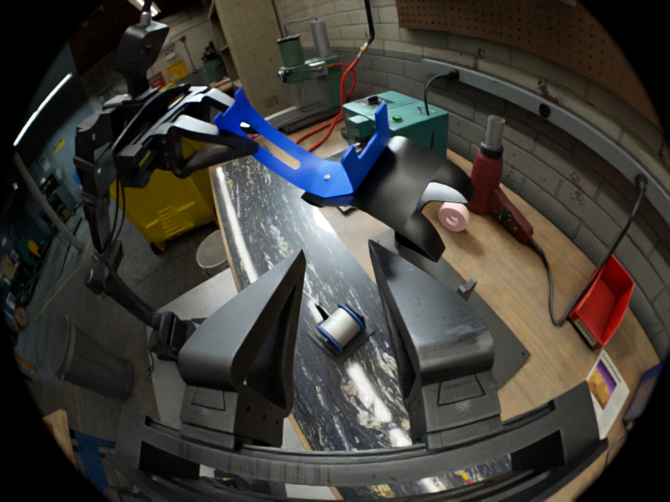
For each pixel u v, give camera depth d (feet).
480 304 1.413
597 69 0.612
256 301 0.273
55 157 10.520
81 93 9.323
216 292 2.616
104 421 3.351
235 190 2.664
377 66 2.821
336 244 1.927
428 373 0.169
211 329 0.228
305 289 1.728
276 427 0.244
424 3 1.452
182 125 0.507
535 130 1.493
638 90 0.381
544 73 1.091
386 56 2.547
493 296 1.442
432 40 1.822
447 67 1.828
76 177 12.247
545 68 1.053
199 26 12.302
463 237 1.771
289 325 0.333
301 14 3.373
